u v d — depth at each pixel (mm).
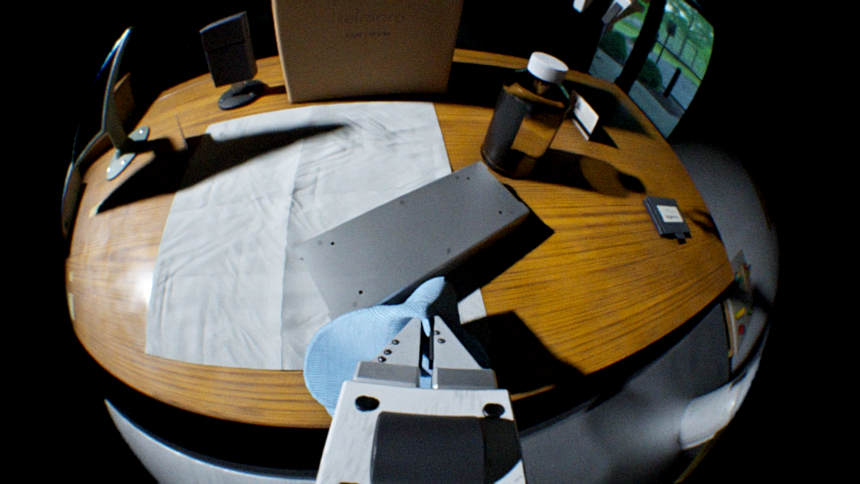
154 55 1338
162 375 163
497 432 73
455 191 271
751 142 702
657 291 272
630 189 365
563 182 346
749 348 668
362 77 371
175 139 328
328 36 301
